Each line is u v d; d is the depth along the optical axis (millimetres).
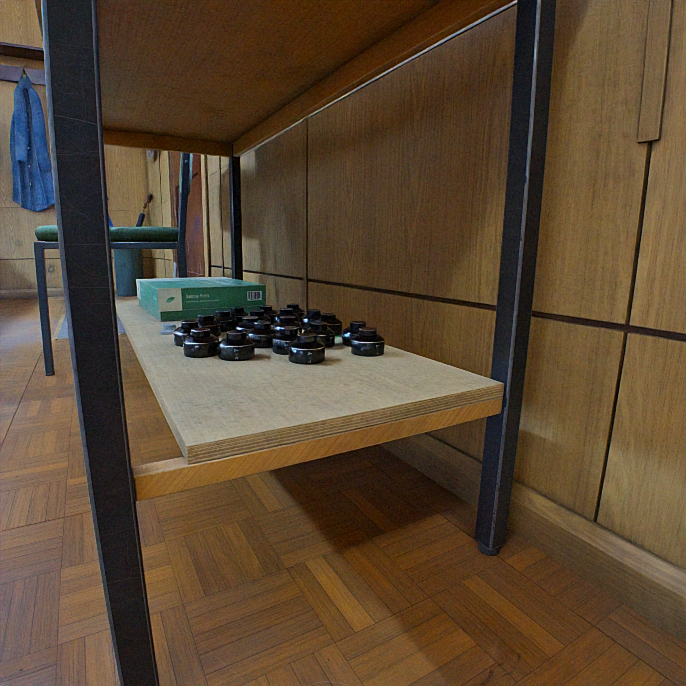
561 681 389
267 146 1312
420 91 717
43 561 533
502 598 493
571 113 499
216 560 550
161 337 747
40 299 1281
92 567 528
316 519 642
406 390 481
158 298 896
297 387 486
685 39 391
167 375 523
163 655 412
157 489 331
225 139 1290
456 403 478
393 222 815
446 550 577
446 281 709
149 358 603
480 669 404
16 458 799
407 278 795
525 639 437
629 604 474
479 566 546
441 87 675
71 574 514
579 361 524
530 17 434
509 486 548
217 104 972
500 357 515
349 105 905
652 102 420
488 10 495
